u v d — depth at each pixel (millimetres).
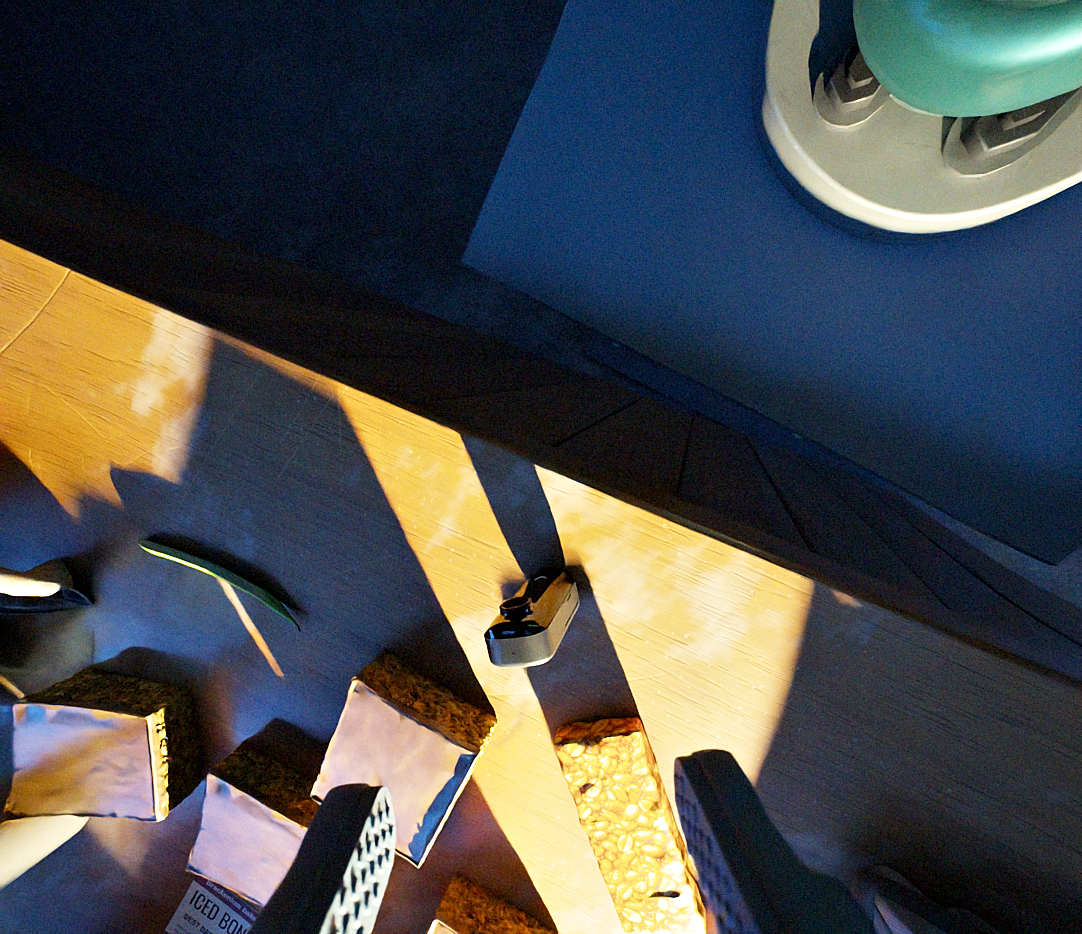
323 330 521
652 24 257
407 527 281
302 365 279
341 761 286
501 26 1048
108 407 319
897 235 232
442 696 288
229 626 327
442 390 454
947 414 257
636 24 258
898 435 265
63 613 364
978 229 233
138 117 1290
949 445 260
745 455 717
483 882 317
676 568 249
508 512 265
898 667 233
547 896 307
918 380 258
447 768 269
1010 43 155
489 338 1048
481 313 1173
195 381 298
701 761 103
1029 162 199
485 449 262
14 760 349
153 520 327
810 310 264
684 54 256
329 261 1239
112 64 1278
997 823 236
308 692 321
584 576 262
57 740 341
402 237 1184
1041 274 239
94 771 339
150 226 889
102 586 351
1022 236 238
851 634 235
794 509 484
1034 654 232
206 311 309
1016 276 241
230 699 340
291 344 302
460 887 312
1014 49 155
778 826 262
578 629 268
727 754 106
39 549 357
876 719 240
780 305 267
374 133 1154
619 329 289
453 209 1144
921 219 208
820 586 235
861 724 242
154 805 333
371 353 495
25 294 315
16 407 336
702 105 258
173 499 319
